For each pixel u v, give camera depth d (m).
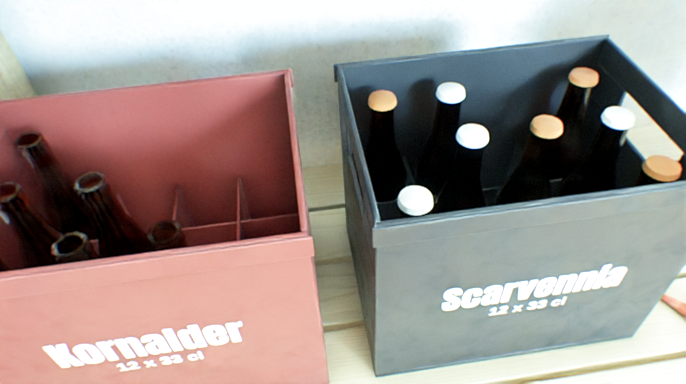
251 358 0.484
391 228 0.371
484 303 0.473
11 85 0.611
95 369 0.457
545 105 0.603
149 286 0.383
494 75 0.562
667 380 0.542
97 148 0.554
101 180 0.586
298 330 0.460
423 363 0.546
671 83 0.868
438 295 0.452
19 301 0.373
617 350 0.568
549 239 0.416
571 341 0.561
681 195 0.394
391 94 0.519
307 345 0.482
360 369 0.563
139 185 0.599
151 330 0.425
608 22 0.764
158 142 0.560
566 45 0.547
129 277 0.368
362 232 0.480
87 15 0.645
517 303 0.483
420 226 0.375
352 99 0.557
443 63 0.541
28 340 0.410
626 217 0.410
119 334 0.423
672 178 0.426
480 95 0.578
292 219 0.572
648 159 0.438
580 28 0.764
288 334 0.462
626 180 0.544
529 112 0.607
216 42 0.696
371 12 0.698
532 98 0.593
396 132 0.599
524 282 0.457
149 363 0.462
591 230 0.415
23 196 0.534
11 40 0.653
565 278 0.463
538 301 0.486
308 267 0.395
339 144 0.857
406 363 0.540
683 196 0.396
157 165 0.582
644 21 0.772
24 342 0.411
